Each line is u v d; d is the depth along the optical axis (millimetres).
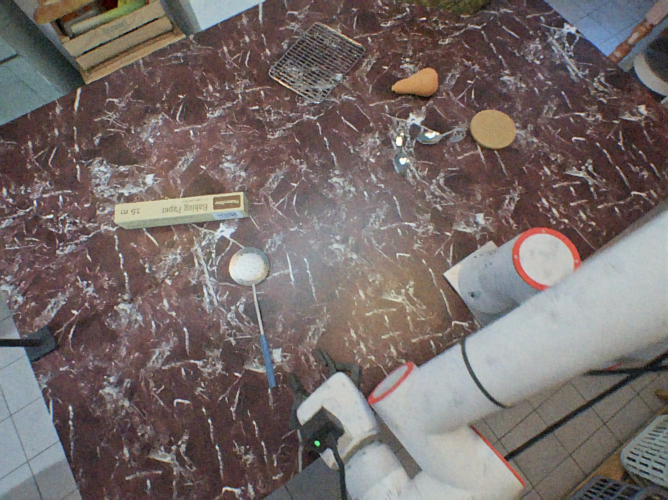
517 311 312
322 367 716
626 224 811
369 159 861
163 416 688
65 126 888
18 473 1268
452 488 365
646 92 922
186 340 731
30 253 787
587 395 1350
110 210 819
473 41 973
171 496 648
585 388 1357
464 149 869
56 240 797
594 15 1930
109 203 824
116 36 1203
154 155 863
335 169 852
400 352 725
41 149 868
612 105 910
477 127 874
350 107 906
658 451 1167
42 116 896
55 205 822
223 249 791
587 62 951
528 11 1006
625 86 928
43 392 701
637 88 926
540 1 1018
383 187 838
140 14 1190
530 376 292
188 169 851
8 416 1324
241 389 703
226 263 781
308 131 884
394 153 866
